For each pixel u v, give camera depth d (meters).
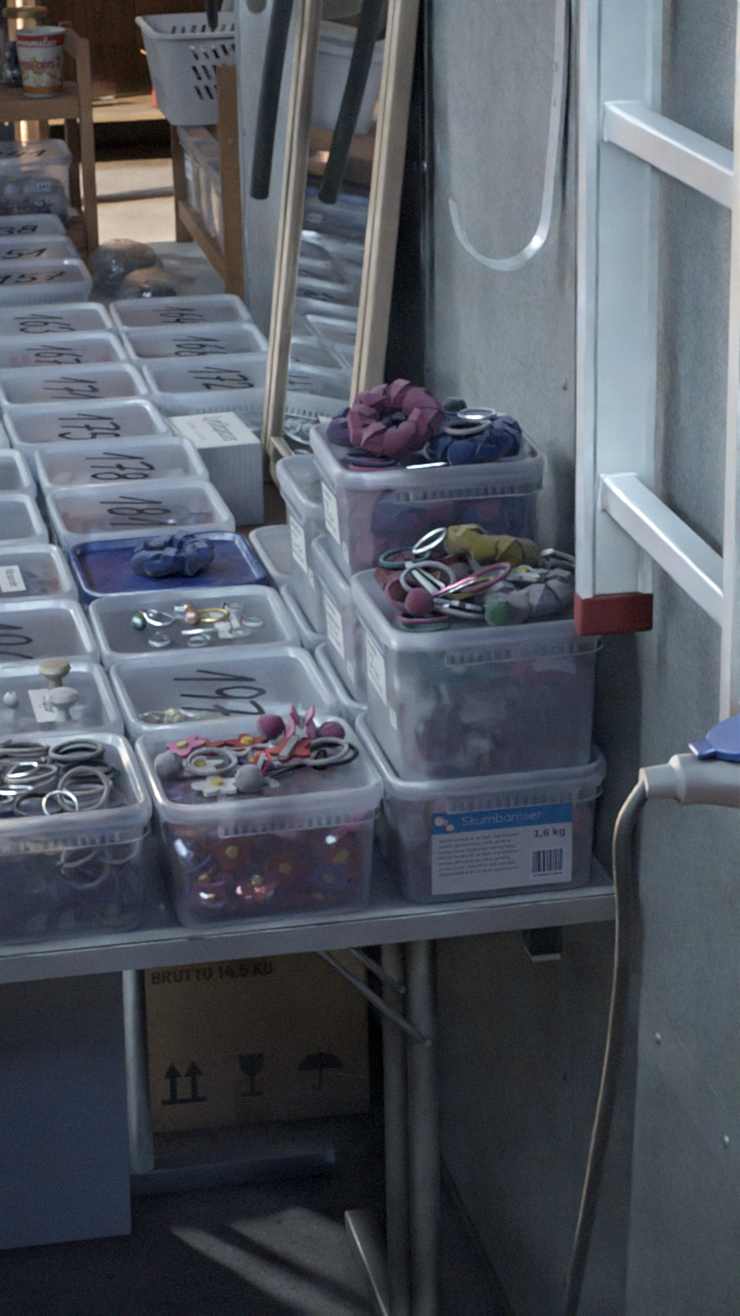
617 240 2.318
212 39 4.733
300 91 3.628
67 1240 3.460
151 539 3.200
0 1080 3.327
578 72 2.558
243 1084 3.700
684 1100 2.500
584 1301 2.924
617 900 1.868
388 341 3.494
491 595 2.499
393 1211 3.145
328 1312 3.303
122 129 10.860
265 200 4.316
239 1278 3.375
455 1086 3.477
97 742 2.588
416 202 3.270
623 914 1.870
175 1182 3.549
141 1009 3.470
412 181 3.281
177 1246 3.445
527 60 2.729
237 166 4.759
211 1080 3.691
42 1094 3.349
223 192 4.769
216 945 2.504
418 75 3.203
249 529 3.629
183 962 2.503
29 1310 3.320
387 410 2.686
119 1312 3.312
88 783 2.529
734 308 1.955
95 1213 3.448
